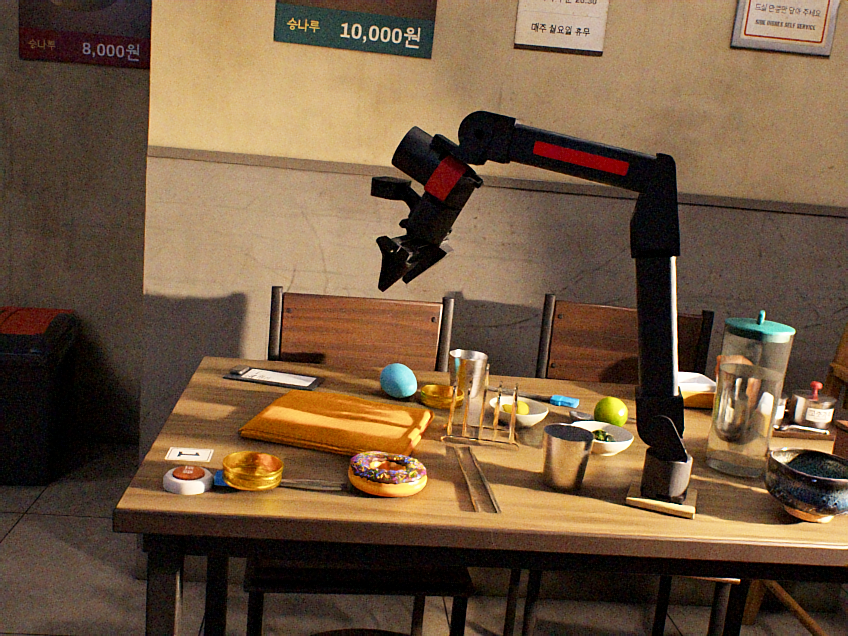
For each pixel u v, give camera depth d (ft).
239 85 6.406
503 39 6.458
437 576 4.714
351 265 6.743
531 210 6.742
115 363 9.930
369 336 5.717
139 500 3.359
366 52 6.414
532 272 6.850
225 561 5.561
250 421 4.265
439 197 3.748
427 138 3.747
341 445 4.025
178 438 4.045
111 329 9.841
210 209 6.579
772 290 7.014
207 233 6.617
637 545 3.472
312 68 6.414
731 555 3.515
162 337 6.769
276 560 4.692
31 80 9.205
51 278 9.672
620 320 6.234
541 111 6.592
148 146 6.436
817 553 3.543
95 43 9.155
